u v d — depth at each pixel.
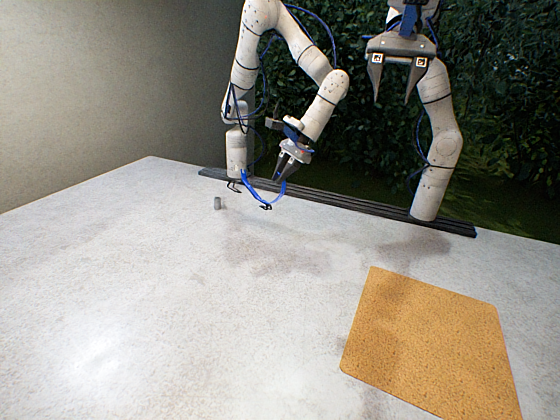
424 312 0.738
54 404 0.506
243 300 0.737
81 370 0.560
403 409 0.536
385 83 3.502
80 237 0.918
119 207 1.091
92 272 0.789
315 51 0.832
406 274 0.864
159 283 0.769
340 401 0.541
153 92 1.805
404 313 0.731
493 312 0.753
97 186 1.227
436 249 0.986
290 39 0.860
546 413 0.546
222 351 0.613
